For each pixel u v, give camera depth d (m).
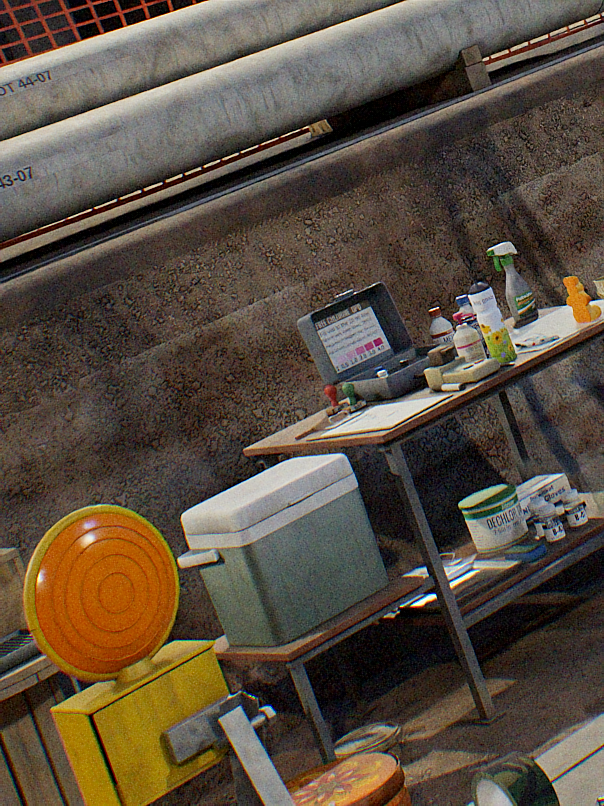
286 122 7.346
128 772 2.484
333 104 7.476
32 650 4.694
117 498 6.348
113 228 7.137
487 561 5.862
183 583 6.272
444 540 6.637
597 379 7.238
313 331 6.046
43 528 6.170
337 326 6.166
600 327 5.960
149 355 6.490
